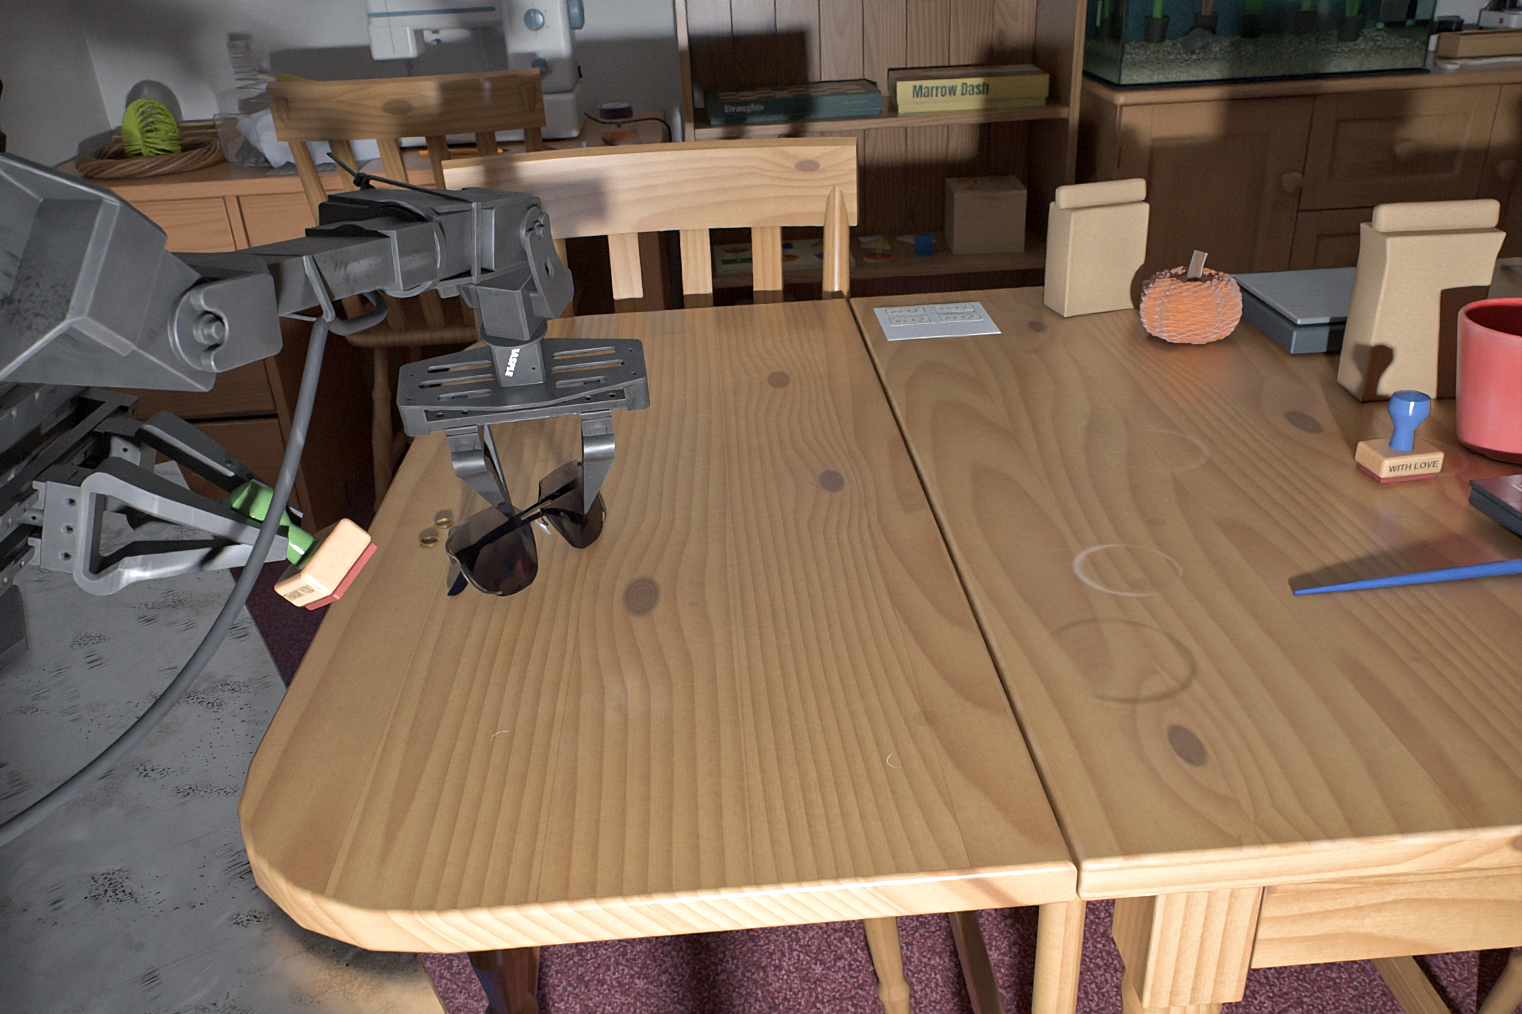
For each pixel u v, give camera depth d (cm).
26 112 225.0
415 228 54.6
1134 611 70.8
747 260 255.5
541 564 79.3
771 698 64.7
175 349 37.3
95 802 64.9
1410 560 74.5
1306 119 231.0
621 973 143.3
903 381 105.7
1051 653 67.3
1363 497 82.3
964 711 62.9
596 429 75.2
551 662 68.9
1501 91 230.9
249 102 256.3
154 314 36.5
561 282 70.3
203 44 250.7
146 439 52.9
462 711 65.1
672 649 69.5
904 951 144.3
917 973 141.3
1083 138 251.8
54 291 33.5
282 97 196.2
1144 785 57.1
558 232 132.2
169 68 252.4
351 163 201.5
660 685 66.3
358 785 59.9
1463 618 68.5
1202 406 97.7
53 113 234.4
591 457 75.6
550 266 68.7
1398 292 92.6
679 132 264.5
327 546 52.1
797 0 250.9
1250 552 76.3
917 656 67.6
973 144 266.4
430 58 254.6
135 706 72.8
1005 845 54.0
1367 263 94.0
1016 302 124.3
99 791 65.7
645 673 67.4
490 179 128.1
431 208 57.6
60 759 68.4
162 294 36.7
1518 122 233.7
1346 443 90.1
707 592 75.0
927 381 105.4
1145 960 63.0
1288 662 65.5
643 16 253.5
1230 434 92.5
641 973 143.1
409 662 69.6
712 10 250.8
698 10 250.6
